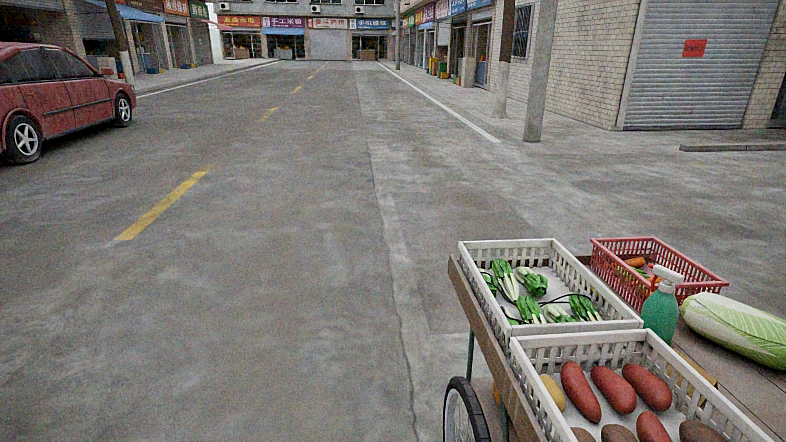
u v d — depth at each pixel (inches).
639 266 66.47
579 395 39.85
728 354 49.15
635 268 65.50
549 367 44.59
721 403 35.99
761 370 46.86
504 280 59.92
